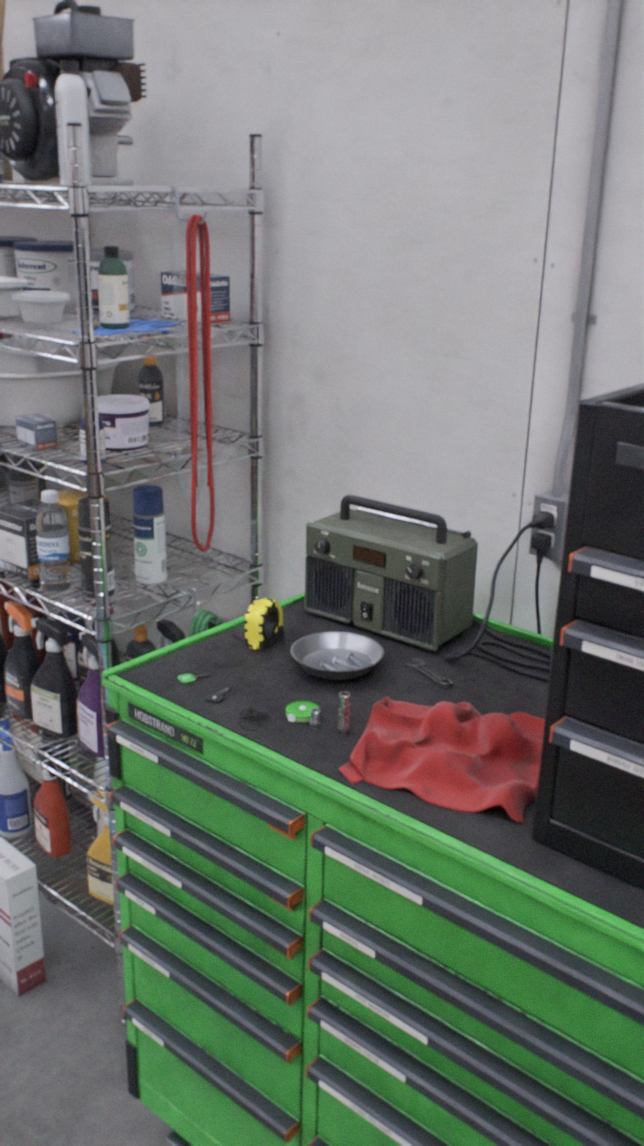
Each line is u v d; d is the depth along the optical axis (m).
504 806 1.312
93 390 1.879
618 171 1.637
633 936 1.130
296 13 1.953
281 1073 1.641
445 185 1.842
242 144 2.120
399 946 1.376
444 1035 1.347
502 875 1.227
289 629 1.858
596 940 1.169
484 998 1.292
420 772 1.390
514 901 1.233
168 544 2.468
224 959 1.611
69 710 2.346
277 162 2.073
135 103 2.288
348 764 1.429
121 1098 2.212
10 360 2.319
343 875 1.422
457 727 1.481
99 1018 2.419
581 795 1.217
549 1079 1.270
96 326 1.993
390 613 1.804
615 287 1.688
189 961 1.732
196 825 1.619
